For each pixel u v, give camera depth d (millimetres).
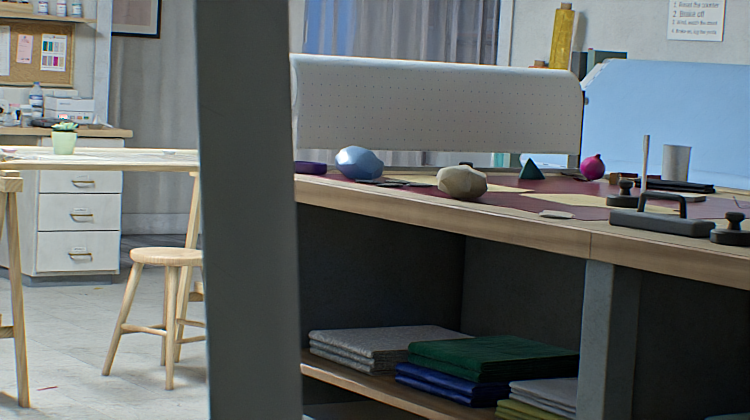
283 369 382
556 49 7012
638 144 6009
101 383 5726
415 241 4052
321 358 3745
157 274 8552
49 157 5464
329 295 3925
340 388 3973
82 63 8431
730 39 6392
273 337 379
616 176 4040
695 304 2987
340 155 3712
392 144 4092
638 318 2910
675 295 2956
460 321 4159
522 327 3928
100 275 8053
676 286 2955
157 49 10271
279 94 376
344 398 3982
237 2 369
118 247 8016
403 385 3489
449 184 3312
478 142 4244
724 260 2586
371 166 3685
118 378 5829
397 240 4021
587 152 6155
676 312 2962
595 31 7022
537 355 3442
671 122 5998
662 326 2946
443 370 3405
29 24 8233
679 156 4210
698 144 5795
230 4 368
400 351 3606
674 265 2675
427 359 3453
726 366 3050
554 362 3437
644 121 6105
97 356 6216
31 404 5332
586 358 2884
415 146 4132
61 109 8086
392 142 4091
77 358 6153
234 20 369
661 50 6699
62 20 8147
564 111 4396
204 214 379
